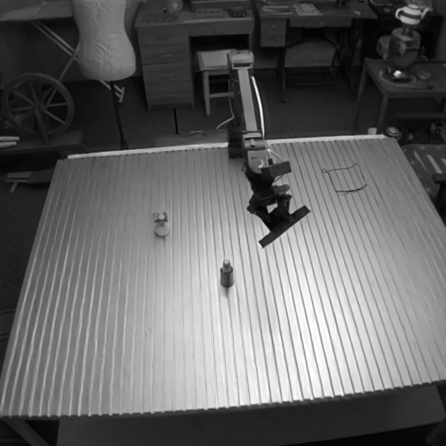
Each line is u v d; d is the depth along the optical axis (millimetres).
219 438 1693
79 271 1600
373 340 1366
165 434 1708
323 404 1776
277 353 1349
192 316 1465
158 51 3372
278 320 1441
